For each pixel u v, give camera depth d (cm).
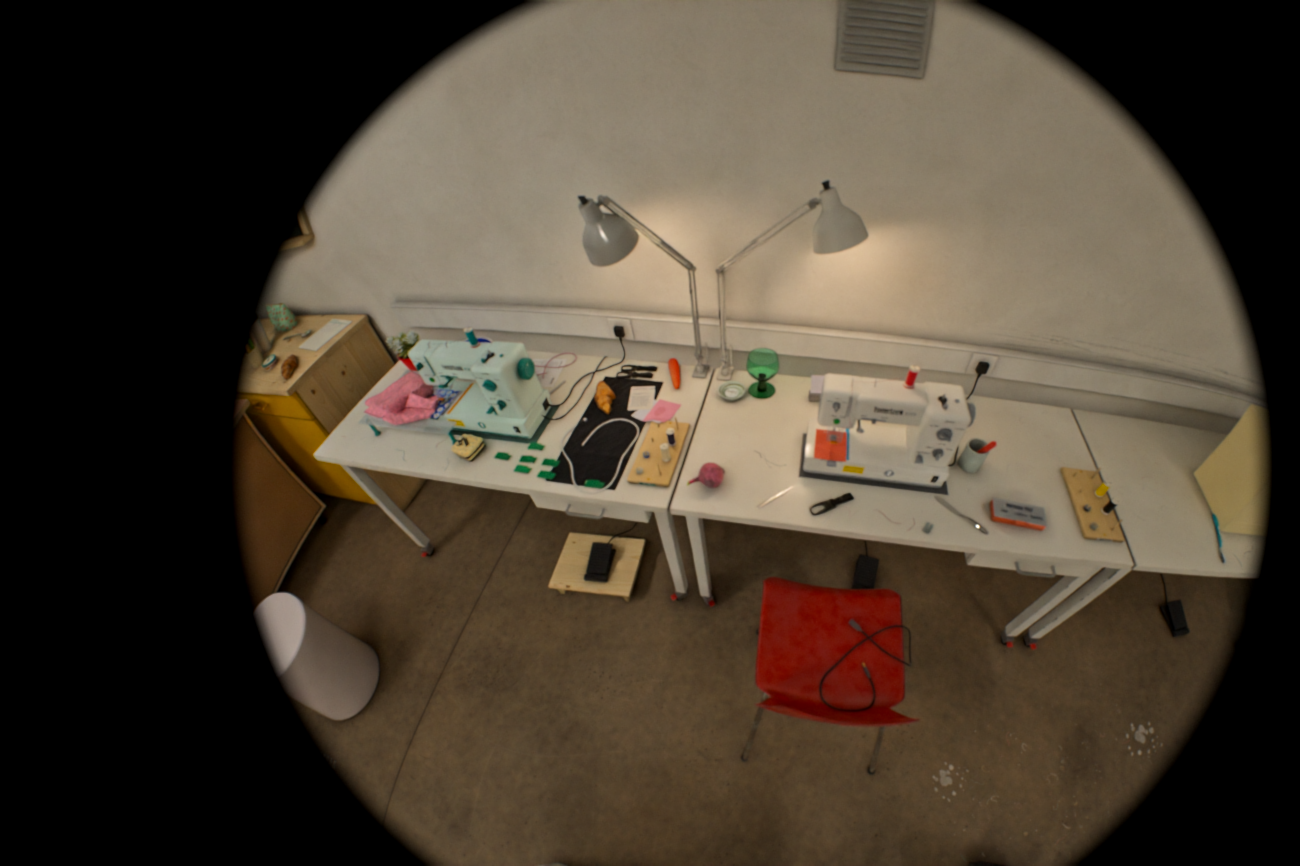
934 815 133.4
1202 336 126.8
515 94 107.3
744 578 189.9
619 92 105.7
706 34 93.6
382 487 194.4
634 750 146.8
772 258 136.1
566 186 126.7
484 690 157.4
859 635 129.4
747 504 124.8
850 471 128.4
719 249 136.3
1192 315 122.6
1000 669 164.6
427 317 167.1
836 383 117.5
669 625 176.3
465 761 140.8
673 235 134.8
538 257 146.2
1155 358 137.3
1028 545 116.6
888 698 117.6
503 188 128.7
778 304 147.8
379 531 201.2
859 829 131.6
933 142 104.9
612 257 106.6
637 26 93.2
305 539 196.1
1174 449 140.9
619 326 156.7
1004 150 102.8
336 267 156.8
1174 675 157.9
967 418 110.0
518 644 169.5
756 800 137.5
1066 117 93.1
